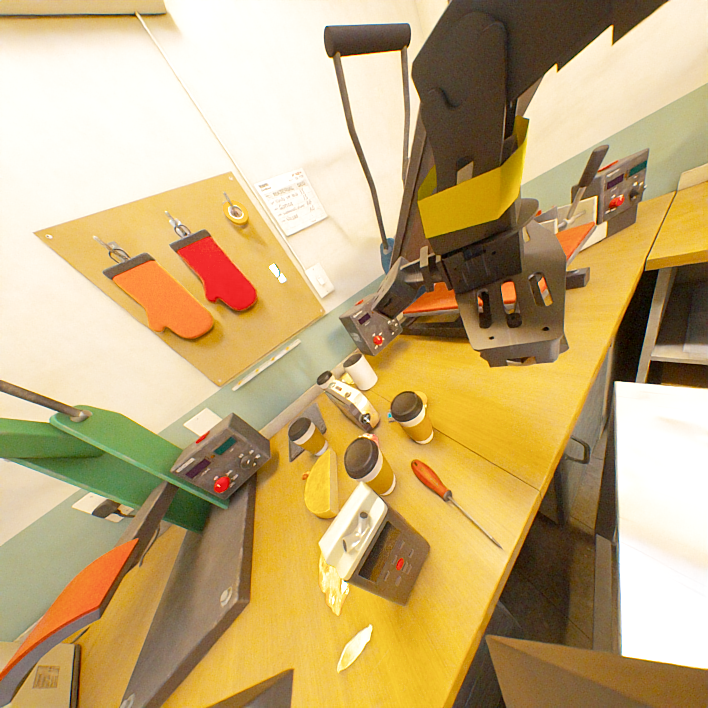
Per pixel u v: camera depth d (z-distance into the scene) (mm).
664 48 514
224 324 570
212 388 589
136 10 408
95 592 218
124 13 404
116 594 462
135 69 426
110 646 360
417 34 780
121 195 442
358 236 774
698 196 537
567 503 611
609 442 359
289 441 596
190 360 540
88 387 458
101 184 425
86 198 417
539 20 53
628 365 1007
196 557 388
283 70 567
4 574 431
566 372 331
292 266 646
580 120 666
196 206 501
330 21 612
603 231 591
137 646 333
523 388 347
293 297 662
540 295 122
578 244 404
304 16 574
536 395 325
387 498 316
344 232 740
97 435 341
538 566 667
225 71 503
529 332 100
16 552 436
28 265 391
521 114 415
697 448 220
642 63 543
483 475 273
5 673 180
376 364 726
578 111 658
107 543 514
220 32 487
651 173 636
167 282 466
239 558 336
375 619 217
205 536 422
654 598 168
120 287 452
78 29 382
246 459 452
